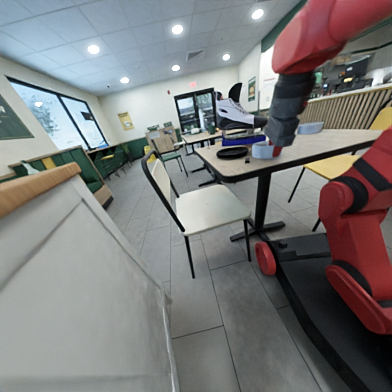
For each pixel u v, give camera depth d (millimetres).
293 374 441
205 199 832
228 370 482
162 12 1918
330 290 506
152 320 403
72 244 225
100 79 3432
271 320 580
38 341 127
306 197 1269
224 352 526
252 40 3285
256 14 2379
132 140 5512
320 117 2530
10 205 141
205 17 2208
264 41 3268
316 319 446
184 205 815
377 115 760
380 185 320
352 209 386
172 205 1698
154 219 1510
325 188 441
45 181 200
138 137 5504
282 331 541
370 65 4740
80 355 160
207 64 4170
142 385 246
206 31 2579
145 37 2352
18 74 2100
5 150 1726
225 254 937
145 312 382
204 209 742
